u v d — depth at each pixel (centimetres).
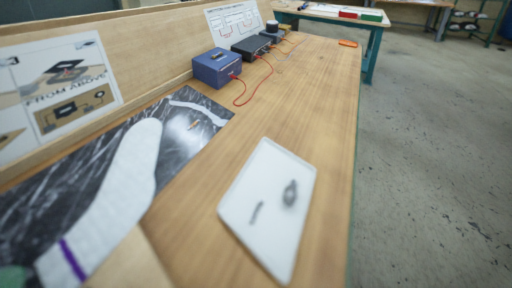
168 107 48.5
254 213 26.9
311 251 23.7
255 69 69.5
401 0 296.5
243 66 71.6
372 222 72.0
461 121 124.5
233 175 32.5
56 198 28.5
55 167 33.0
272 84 60.1
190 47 66.6
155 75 54.6
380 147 104.0
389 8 364.4
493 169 93.3
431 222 72.4
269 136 40.6
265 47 82.7
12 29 39.8
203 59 60.2
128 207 27.3
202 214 27.2
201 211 27.5
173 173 32.5
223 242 24.4
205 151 36.8
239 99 52.5
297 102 51.8
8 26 39.1
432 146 105.4
